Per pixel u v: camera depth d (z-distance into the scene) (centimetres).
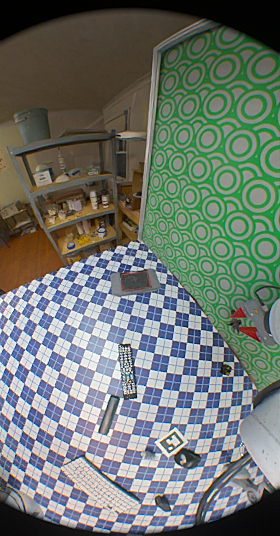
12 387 24.0
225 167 19.5
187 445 15.8
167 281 58.8
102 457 13.7
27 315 44.0
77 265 63.1
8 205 179.0
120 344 39.3
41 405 22.9
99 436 19.1
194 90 10.3
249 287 26.2
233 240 27.1
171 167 33.2
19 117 25.5
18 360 31.5
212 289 41.3
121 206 113.6
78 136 50.0
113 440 18.5
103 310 48.9
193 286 50.4
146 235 69.7
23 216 224.9
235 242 26.8
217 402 24.8
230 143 14.8
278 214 14.1
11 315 42.6
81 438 17.7
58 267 173.7
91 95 71.9
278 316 10.1
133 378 32.0
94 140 75.0
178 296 53.8
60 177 72.2
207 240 35.5
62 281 56.5
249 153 12.8
